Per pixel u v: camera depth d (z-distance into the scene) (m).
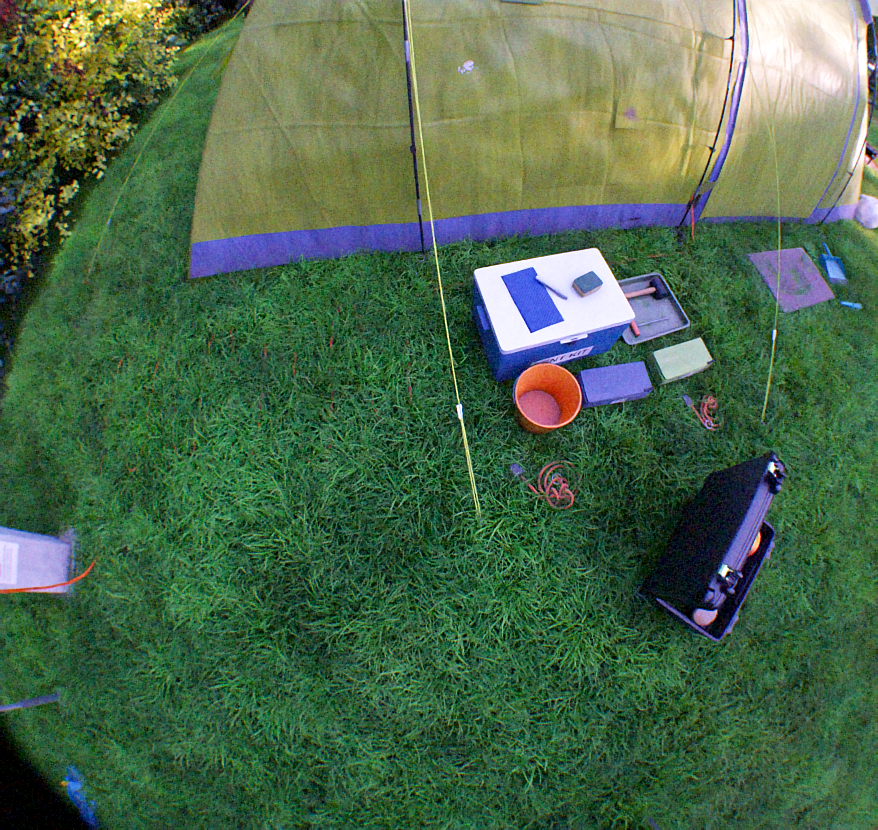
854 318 1.706
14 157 0.972
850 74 1.362
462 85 1.150
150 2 2.328
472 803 0.580
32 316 1.181
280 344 1.351
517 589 1.002
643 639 0.895
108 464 0.973
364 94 1.114
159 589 0.809
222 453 1.083
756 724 0.717
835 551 1.055
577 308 1.245
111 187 1.760
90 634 0.595
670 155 1.537
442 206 1.498
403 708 0.761
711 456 1.260
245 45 0.964
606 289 1.298
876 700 0.611
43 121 1.187
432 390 1.299
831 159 1.729
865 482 1.209
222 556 0.929
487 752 0.695
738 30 1.156
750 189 1.798
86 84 1.405
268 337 1.330
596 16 1.080
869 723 0.562
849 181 1.995
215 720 0.596
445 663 0.864
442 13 0.964
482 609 0.964
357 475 1.147
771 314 1.633
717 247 1.844
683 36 1.157
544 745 0.720
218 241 1.404
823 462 1.255
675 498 1.159
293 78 1.061
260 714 0.640
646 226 1.877
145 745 0.427
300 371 1.289
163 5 2.790
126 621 0.702
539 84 1.209
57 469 0.876
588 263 1.351
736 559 0.668
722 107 1.393
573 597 1.003
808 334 1.578
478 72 1.138
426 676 0.820
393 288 1.497
